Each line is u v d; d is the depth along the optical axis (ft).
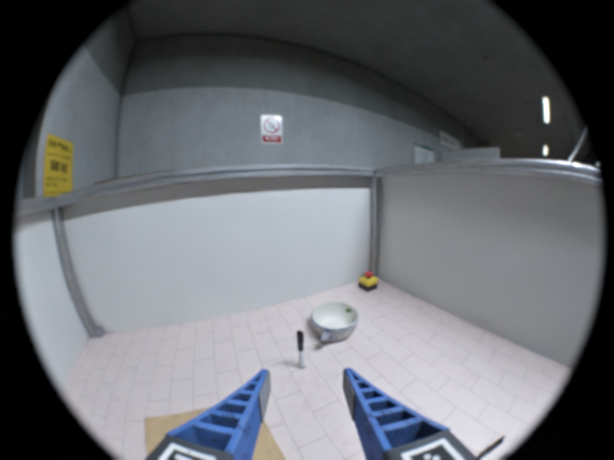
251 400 0.206
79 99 1.260
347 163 6.271
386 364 1.480
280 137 5.090
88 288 1.427
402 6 2.492
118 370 1.105
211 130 4.228
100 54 1.210
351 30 3.862
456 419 0.768
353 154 6.320
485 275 1.607
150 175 1.577
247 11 2.855
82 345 1.132
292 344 1.848
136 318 1.785
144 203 1.692
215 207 2.071
